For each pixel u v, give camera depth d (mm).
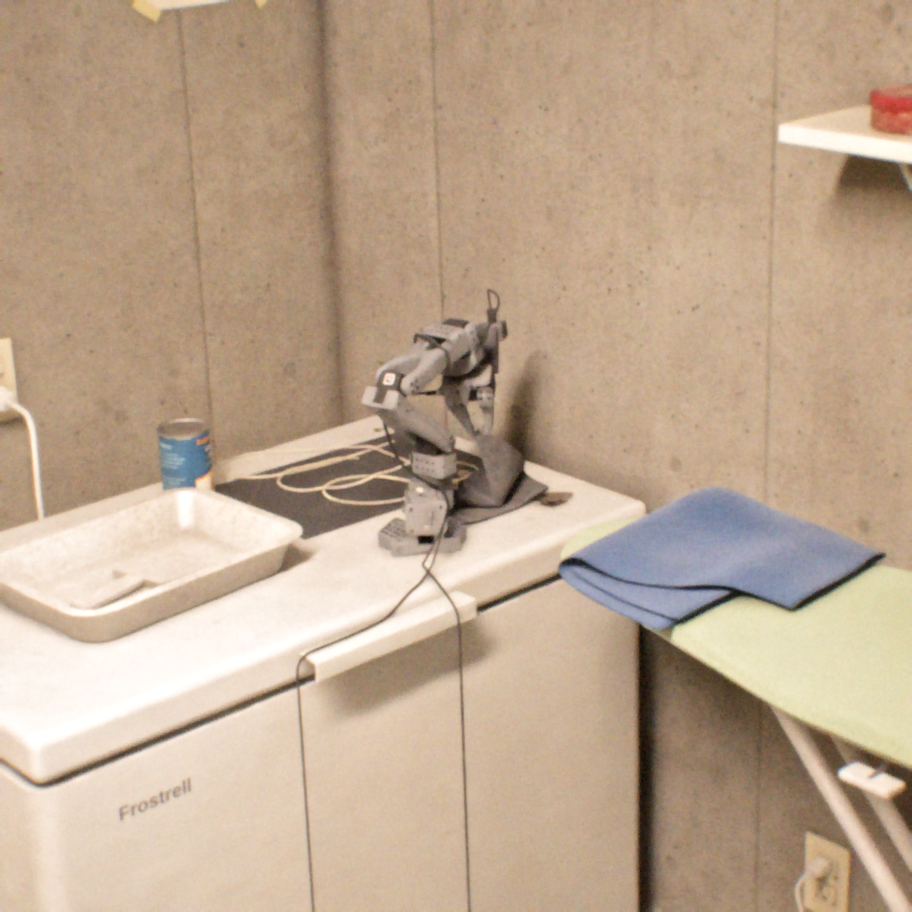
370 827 2346
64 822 2038
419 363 2364
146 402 2829
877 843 2448
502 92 2618
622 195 2497
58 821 2034
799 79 2235
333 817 2300
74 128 2642
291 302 2962
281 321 2958
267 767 2210
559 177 2576
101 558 2410
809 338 2322
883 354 2245
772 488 2429
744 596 2156
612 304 2561
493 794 2481
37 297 2666
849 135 2016
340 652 2194
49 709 2046
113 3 2636
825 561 2203
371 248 2922
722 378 2446
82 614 2147
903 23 2110
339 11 2836
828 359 2308
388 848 2375
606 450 2642
